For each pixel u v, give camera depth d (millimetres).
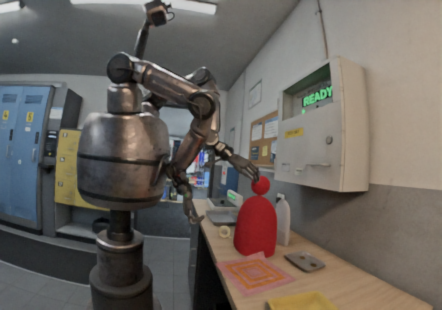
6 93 1696
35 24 1179
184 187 686
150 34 1586
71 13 1160
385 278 402
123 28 1468
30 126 1791
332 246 673
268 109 1480
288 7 1114
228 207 1333
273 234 667
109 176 567
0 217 1591
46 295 939
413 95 401
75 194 1980
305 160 716
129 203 600
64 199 1940
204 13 1293
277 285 463
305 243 786
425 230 325
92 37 1559
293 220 989
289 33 1186
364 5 545
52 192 1905
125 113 601
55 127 1957
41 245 1589
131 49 1847
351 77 566
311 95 826
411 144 410
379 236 473
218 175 2855
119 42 1696
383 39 489
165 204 4526
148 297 674
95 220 2179
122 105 580
